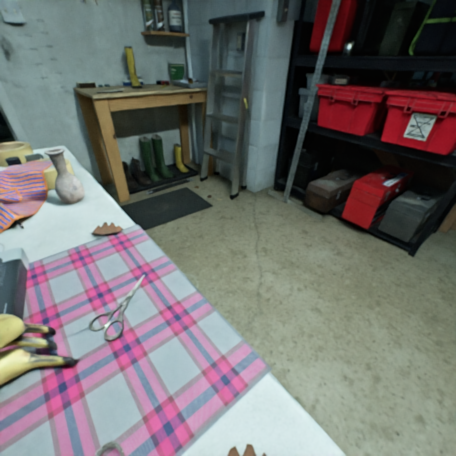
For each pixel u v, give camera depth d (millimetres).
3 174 598
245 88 1721
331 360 1034
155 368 279
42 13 1618
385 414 882
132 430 233
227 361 287
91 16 1766
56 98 1855
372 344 1095
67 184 542
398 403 911
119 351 294
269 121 1948
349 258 1559
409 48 1374
